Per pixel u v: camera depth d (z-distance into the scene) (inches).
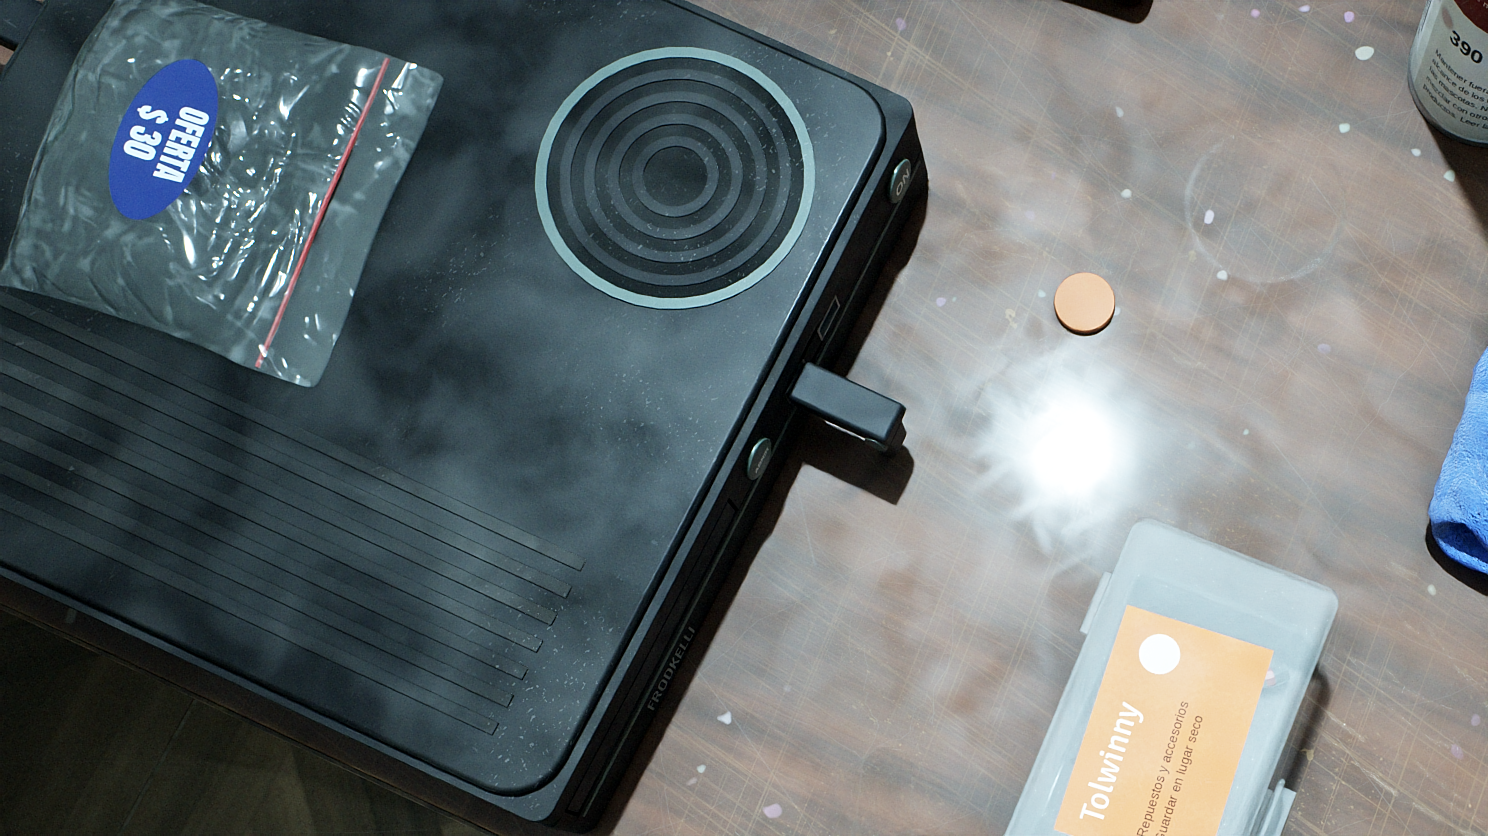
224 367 21.72
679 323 21.87
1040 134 24.59
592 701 21.12
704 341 21.84
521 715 21.05
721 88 22.38
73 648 52.85
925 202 24.41
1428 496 23.80
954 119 24.62
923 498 23.73
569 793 21.30
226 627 21.19
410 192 22.12
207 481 21.48
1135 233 24.37
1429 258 24.35
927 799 23.05
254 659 21.13
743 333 21.86
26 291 21.85
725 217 22.09
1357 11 24.94
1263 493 23.78
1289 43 24.85
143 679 52.72
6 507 21.38
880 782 23.08
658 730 23.17
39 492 21.44
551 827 21.46
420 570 21.33
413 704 21.06
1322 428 23.94
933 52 24.78
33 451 21.50
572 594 21.30
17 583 21.43
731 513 22.48
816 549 23.59
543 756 20.97
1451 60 23.04
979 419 23.92
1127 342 24.11
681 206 22.09
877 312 24.15
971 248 24.31
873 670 23.33
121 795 52.15
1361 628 23.49
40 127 22.19
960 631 23.43
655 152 22.21
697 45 22.48
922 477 23.77
